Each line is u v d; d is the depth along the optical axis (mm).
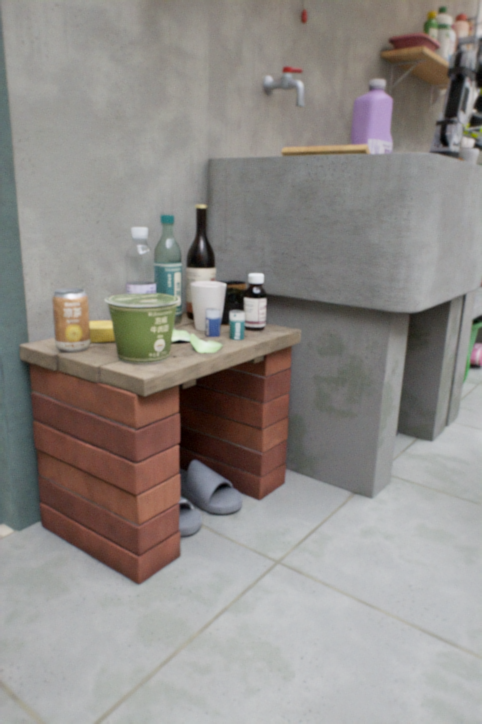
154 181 1322
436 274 1267
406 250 1165
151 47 1240
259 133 1610
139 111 1247
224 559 1117
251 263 1404
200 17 1340
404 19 2219
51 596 999
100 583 1037
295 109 1732
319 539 1192
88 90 1132
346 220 1226
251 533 1207
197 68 1364
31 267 1105
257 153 1620
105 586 1029
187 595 1012
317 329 1351
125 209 1267
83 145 1147
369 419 1317
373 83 1818
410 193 1134
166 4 1251
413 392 1705
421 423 1710
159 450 1005
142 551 1020
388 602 1009
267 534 1205
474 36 1909
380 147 1844
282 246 1338
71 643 896
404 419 1741
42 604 979
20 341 1105
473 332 2223
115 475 1004
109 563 1076
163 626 937
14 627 925
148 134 1280
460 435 1758
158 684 824
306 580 1061
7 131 1004
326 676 847
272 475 1361
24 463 1167
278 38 1597
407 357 1693
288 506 1318
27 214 1076
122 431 967
